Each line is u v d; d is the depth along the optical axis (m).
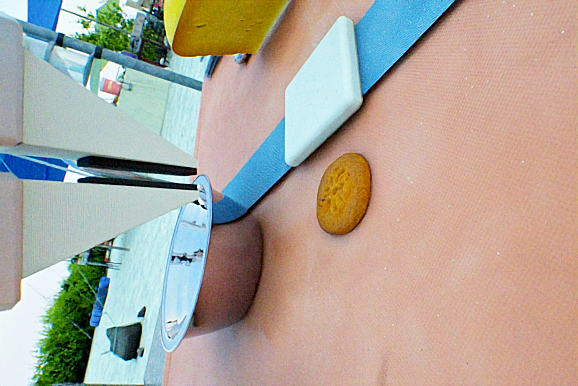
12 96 0.070
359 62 0.202
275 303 0.237
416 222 0.143
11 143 0.070
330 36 0.218
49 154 0.084
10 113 0.070
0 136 0.068
